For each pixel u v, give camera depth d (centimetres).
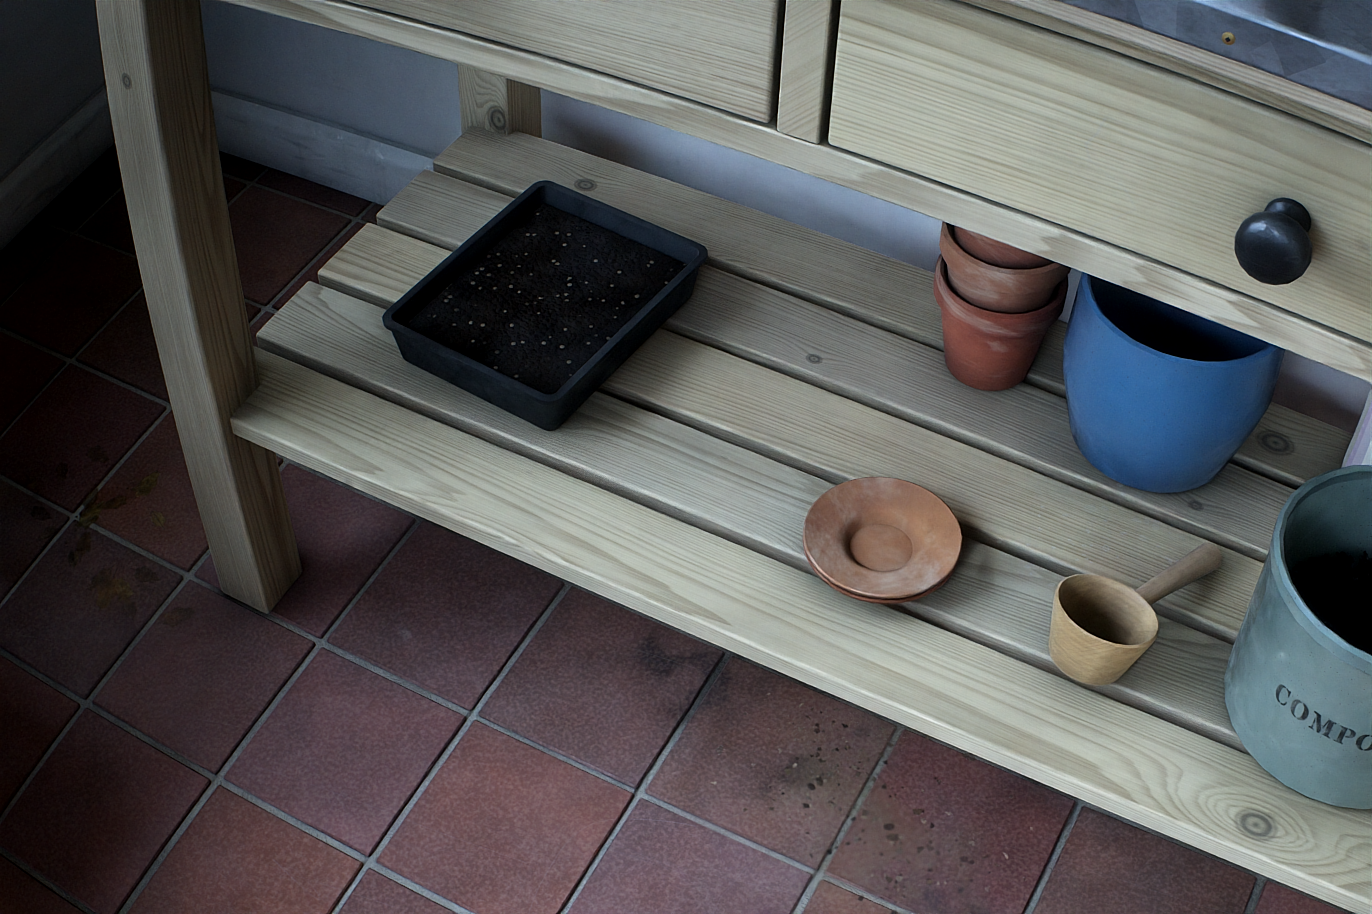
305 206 173.7
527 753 137.0
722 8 80.5
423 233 139.9
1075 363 125.4
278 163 176.3
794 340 136.5
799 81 82.1
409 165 169.4
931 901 133.9
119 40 96.7
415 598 144.7
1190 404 121.7
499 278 132.2
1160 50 71.0
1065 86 76.8
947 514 124.3
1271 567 109.1
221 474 128.3
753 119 85.4
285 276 166.8
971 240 124.0
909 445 131.1
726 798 137.0
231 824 129.0
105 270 164.9
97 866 124.6
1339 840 114.6
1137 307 133.9
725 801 136.8
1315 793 115.2
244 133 174.8
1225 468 134.0
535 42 86.2
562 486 124.4
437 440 125.6
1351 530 118.5
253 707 135.8
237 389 124.1
